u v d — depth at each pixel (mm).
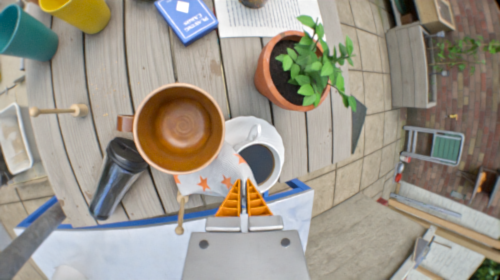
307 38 148
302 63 161
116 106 211
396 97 1475
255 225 106
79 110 171
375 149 1579
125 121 138
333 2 288
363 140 1460
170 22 194
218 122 172
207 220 110
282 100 187
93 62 182
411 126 1661
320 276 833
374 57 1327
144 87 220
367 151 1524
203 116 215
